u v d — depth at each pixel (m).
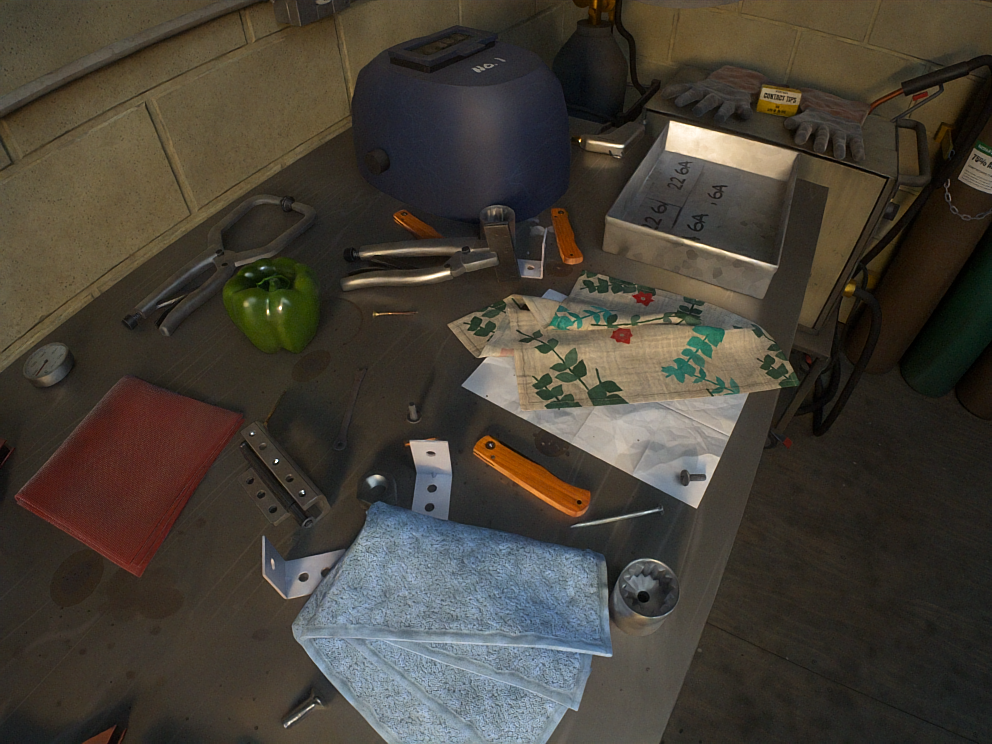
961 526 1.316
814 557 1.294
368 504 0.437
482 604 0.365
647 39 1.583
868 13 1.225
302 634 0.347
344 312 0.606
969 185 1.183
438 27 1.044
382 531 0.389
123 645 0.368
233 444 0.491
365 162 0.724
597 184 0.775
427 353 0.563
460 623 0.356
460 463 0.476
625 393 0.521
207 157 0.729
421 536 0.396
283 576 0.400
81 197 0.593
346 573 0.369
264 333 0.527
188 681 0.354
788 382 0.527
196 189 0.733
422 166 0.688
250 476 0.461
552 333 0.571
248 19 0.693
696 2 0.765
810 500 1.401
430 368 0.549
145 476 0.461
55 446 0.489
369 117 0.707
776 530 1.349
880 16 1.214
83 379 0.547
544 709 0.330
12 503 0.446
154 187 0.675
